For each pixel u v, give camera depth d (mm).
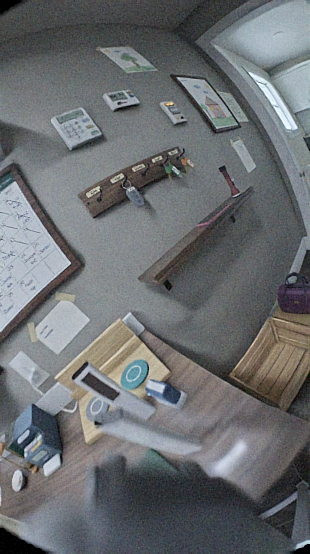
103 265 500
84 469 194
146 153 556
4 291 341
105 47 386
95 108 439
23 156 345
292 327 774
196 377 310
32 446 217
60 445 261
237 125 837
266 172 1015
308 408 523
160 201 593
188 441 169
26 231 371
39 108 334
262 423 171
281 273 1098
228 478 121
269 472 102
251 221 883
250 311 893
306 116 1929
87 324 475
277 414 170
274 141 1000
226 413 217
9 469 170
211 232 536
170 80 596
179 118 598
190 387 297
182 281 648
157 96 564
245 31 596
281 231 1099
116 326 464
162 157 571
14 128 305
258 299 933
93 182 470
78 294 462
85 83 396
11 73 208
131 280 547
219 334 765
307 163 1826
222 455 158
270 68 1543
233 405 222
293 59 1116
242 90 831
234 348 835
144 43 487
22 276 369
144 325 572
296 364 752
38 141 361
